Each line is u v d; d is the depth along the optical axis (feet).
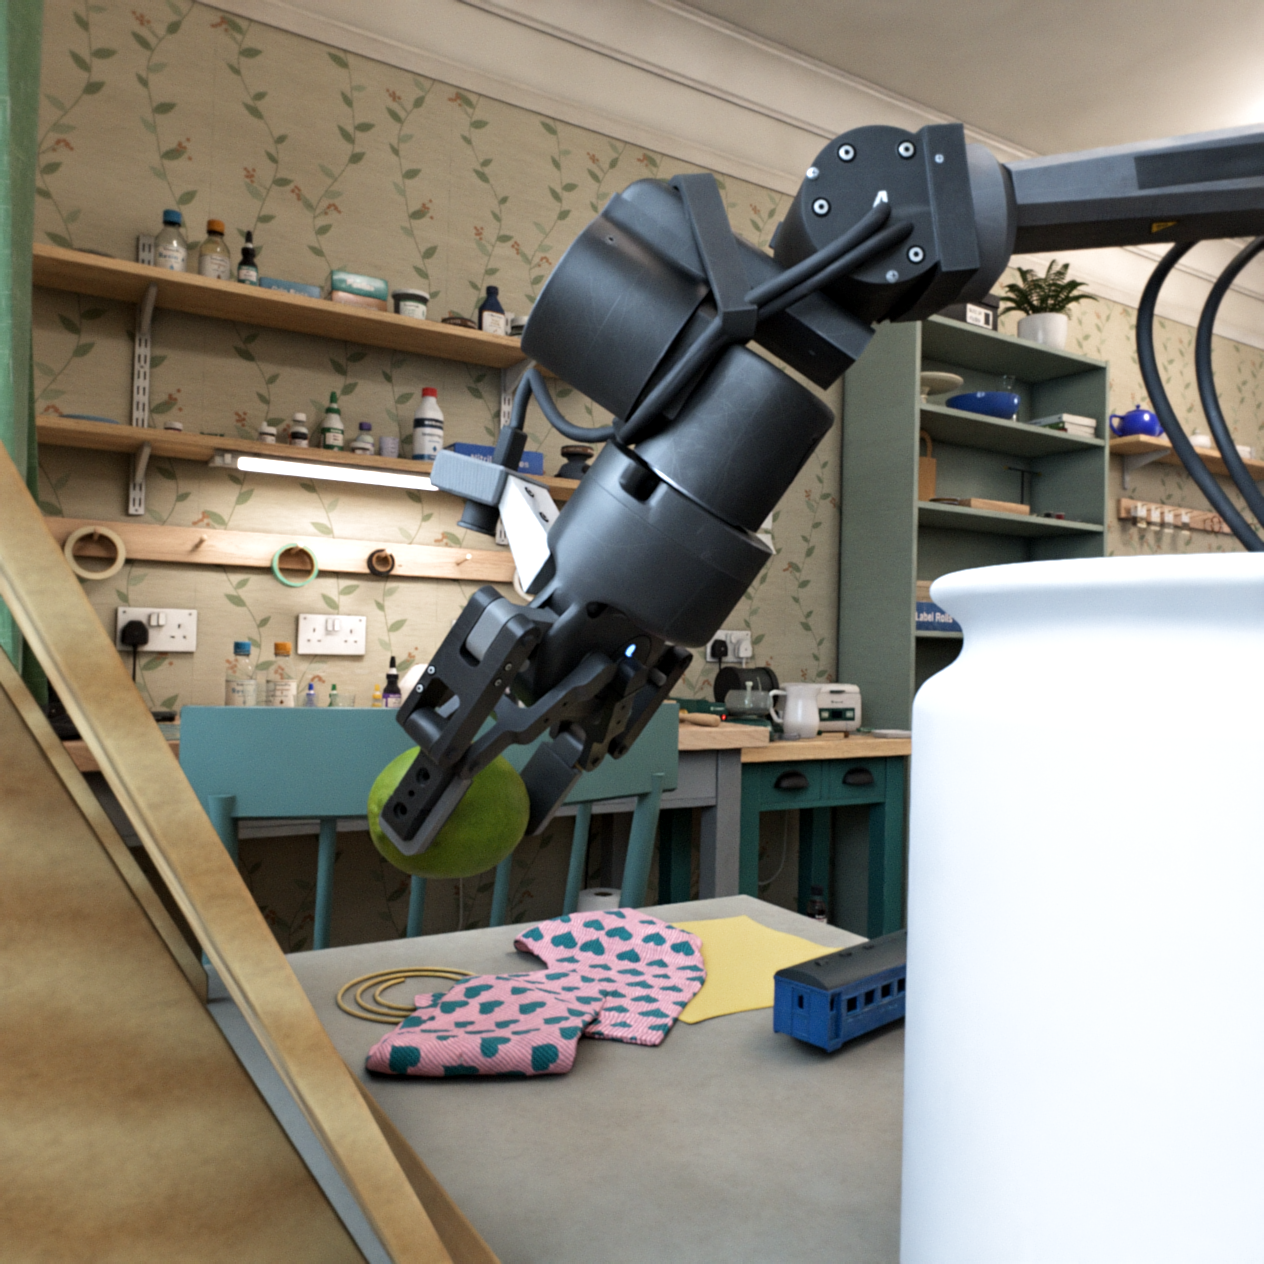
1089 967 0.614
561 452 7.879
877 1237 1.147
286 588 7.214
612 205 1.168
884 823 8.399
